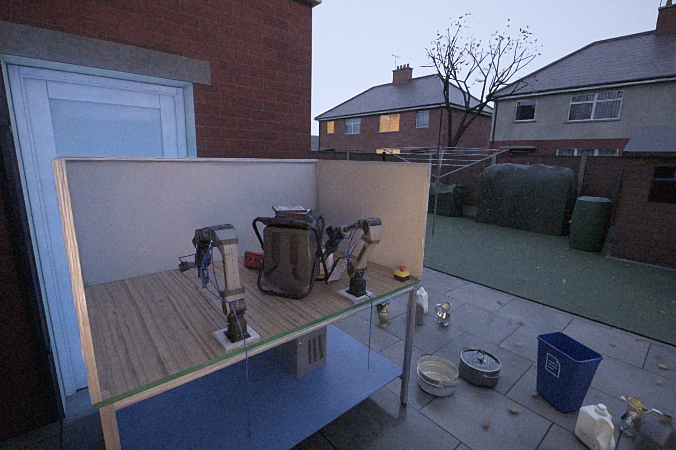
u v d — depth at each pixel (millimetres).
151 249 1879
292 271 1644
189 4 1958
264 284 1786
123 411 1697
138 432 1571
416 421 1962
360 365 2134
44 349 1728
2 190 1524
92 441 1763
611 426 1711
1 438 1733
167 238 1926
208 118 2153
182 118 2242
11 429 1755
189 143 2247
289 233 1607
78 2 1630
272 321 1387
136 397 990
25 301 1644
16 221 1564
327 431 1876
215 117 2181
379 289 1754
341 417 1981
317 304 1558
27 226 1657
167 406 1741
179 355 1135
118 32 1759
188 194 1960
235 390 1877
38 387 1804
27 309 1654
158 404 1753
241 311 1228
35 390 1797
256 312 1463
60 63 1648
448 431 1893
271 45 2347
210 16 2047
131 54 1813
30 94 1741
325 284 1806
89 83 1881
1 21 1467
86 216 1649
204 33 2043
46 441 1751
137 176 1767
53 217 1898
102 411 928
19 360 1729
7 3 1470
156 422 1634
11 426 1753
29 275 1634
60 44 1613
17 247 1585
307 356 2018
